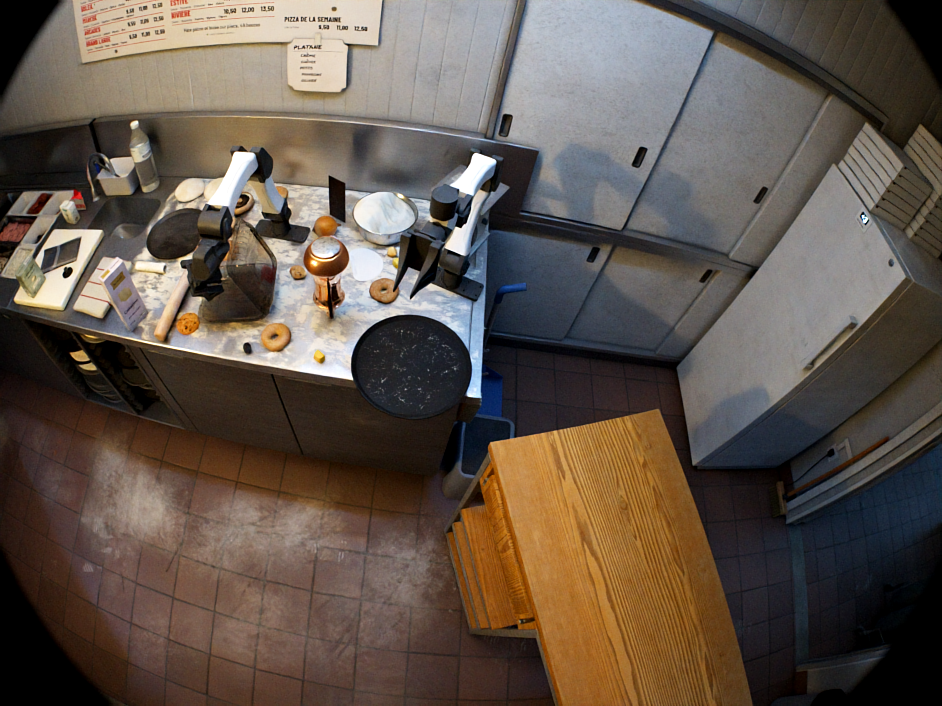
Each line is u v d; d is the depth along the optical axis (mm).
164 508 1664
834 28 963
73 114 1308
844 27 943
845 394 1584
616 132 1468
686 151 1514
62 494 1512
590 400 2405
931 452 2614
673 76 1264
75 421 1746
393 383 1263
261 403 1467
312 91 1394
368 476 1980
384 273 1479
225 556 1623
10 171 1415
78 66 1131
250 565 1630
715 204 1689
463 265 1380
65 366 1499
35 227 1339
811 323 1482
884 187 1099
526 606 944
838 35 978
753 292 1895
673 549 1016
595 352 2514
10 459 1479
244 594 1548
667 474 1140
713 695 773
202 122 1410
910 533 2109
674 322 2309
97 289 1210
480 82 1372
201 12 1084
